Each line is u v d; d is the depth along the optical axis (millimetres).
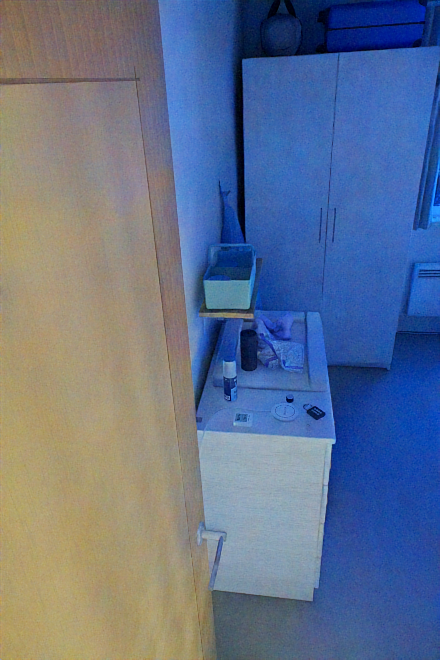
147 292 612
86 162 427
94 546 482
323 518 1586
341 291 2950
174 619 836
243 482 1556
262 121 2539
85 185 427
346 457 2490
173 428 772
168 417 739
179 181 1329
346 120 2476
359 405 2875
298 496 1550
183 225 1395
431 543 2014
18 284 333
